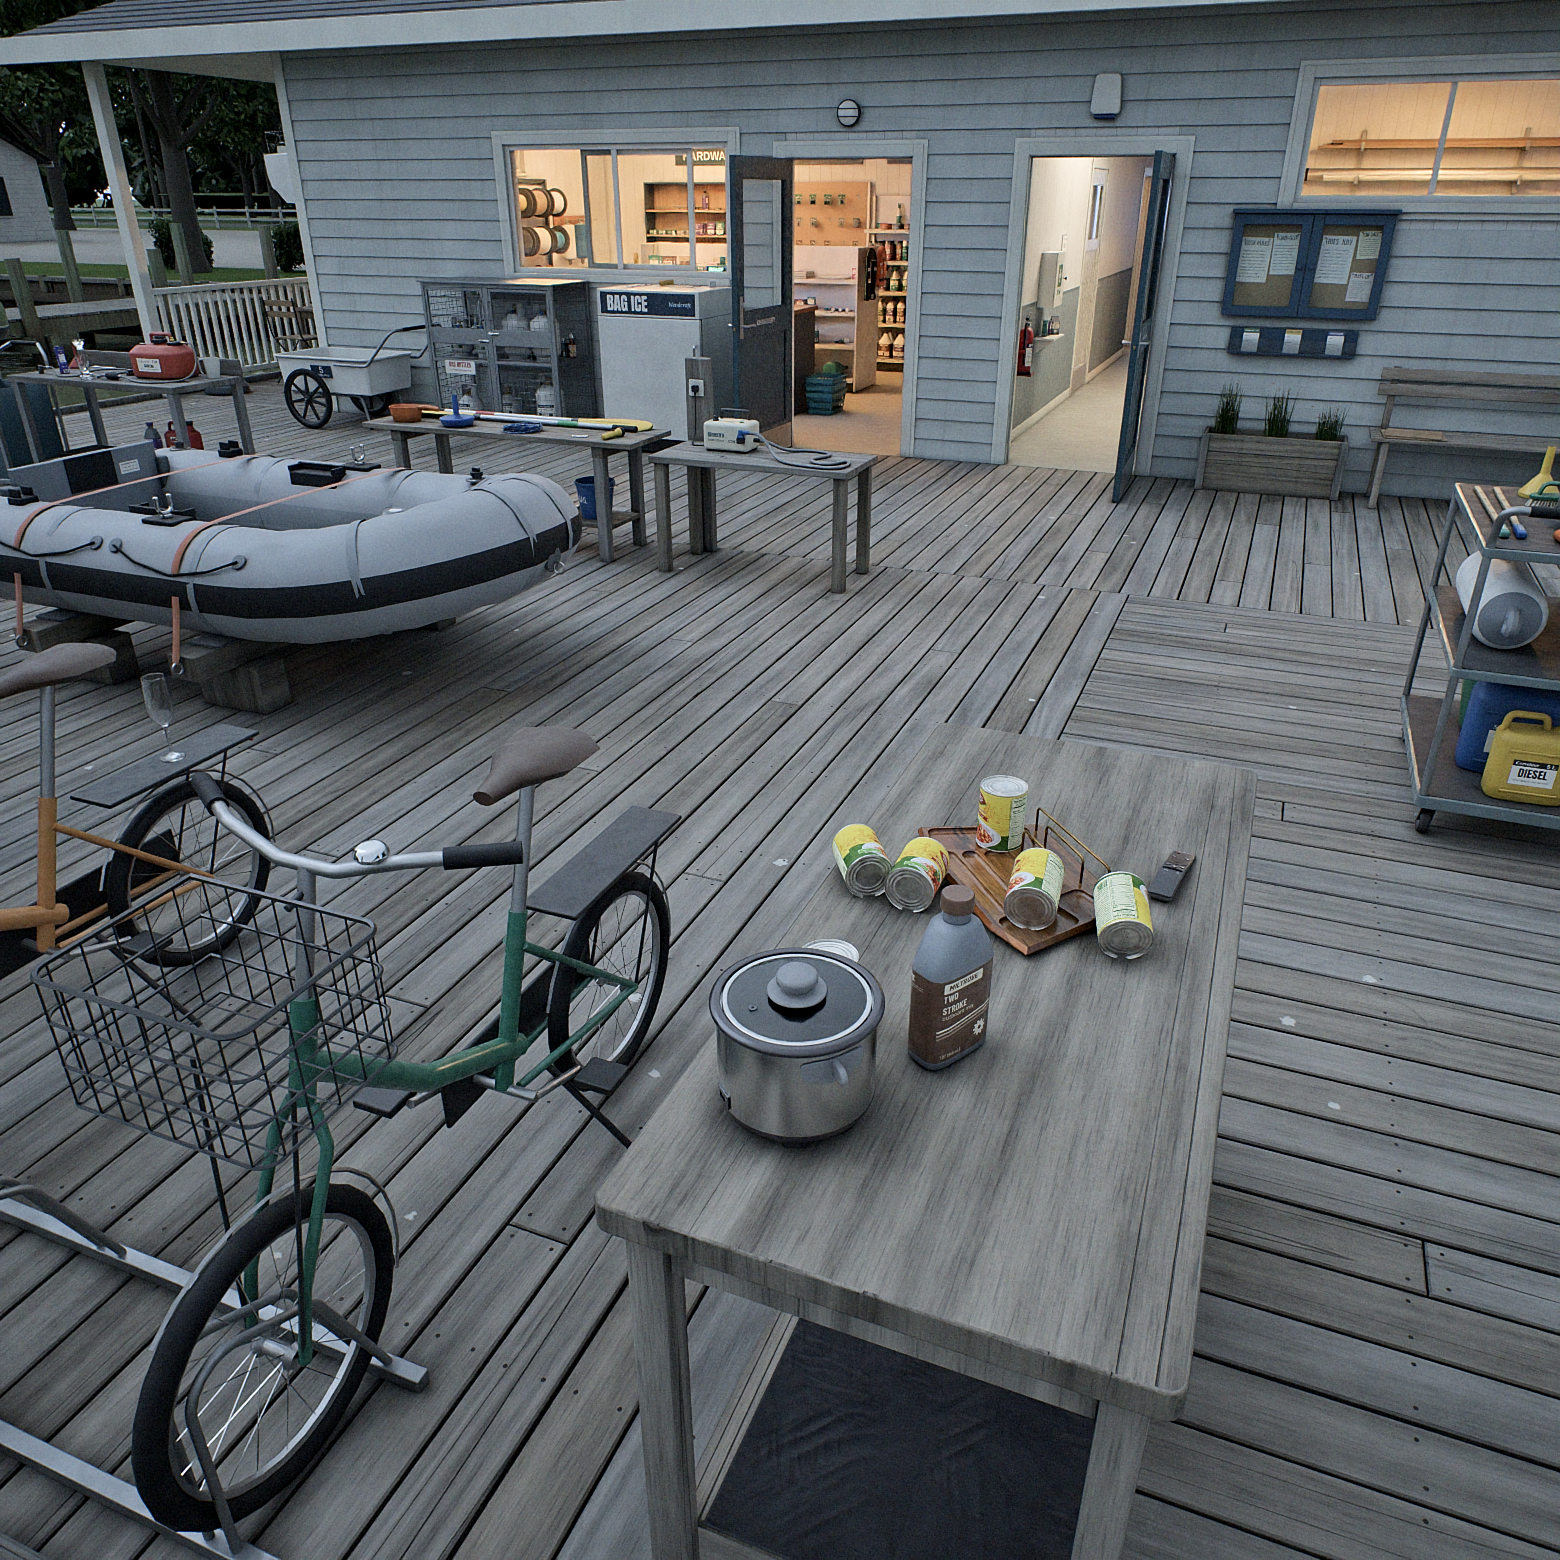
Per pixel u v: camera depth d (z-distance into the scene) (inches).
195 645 176.61
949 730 93.62
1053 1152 52.26
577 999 117.55
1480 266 290.63
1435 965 123.21
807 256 476.79
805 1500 62.86
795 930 68.03
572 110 358.63
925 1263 46.80
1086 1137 53.10
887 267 527.42
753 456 240.16
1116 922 64.19
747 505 306.21
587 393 396.26
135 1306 84.97
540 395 382.28
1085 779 85.80
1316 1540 70.35
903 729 177.47
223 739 119.61
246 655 180.48
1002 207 325.42
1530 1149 99.42
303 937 65.30
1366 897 135.12
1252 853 144.20
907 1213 49.10
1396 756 169.42
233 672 180.44
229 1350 64.75
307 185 403.79
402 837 147.19
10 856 142.67
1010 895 66.63
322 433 397.10
